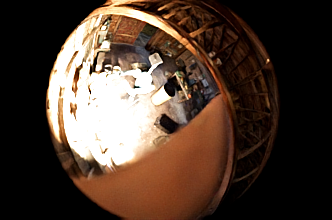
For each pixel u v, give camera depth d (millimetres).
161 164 64
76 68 403
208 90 4990
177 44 4697
